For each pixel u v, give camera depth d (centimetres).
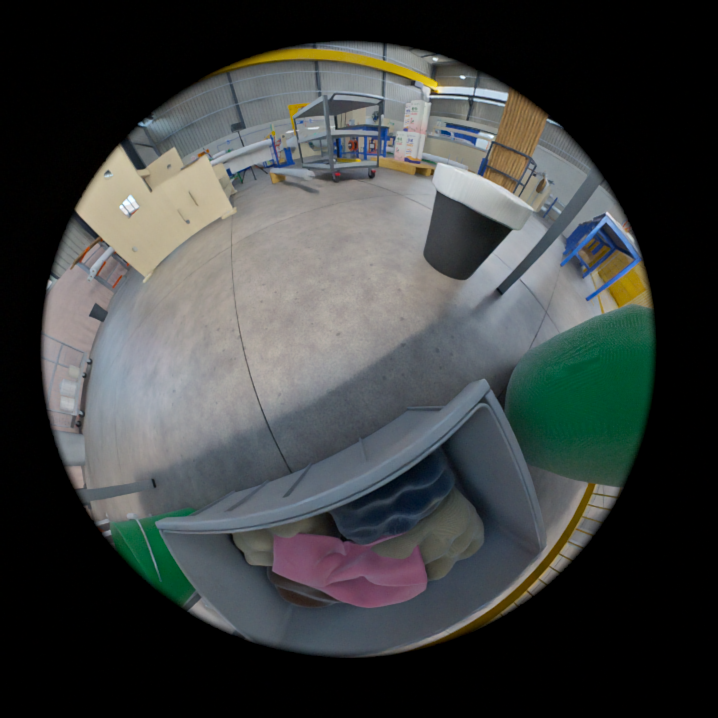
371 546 15.5
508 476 10.6
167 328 46.8
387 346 39.0
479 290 45.8
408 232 59.4
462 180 18.9
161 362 40.3
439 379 35.3
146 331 48.3
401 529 14.3
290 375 37.2
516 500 8.8
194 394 35.5
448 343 38.6
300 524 15.9
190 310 48.9
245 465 28.7
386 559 11.9
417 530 15.0
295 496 11.8
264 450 30.4
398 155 132.2
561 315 41.7
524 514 6.9
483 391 13.2
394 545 14.1
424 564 9.7
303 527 15.8
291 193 95.6
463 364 36.2
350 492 10.6
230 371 38.0
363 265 50.3
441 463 18.1
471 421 16.0
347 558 14.0
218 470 27.5
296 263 52.5
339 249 54.4
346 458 23.1
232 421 32.9
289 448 30.8
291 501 10.8
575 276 63.4
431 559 10.0
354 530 14.6
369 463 13.1
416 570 8.7
